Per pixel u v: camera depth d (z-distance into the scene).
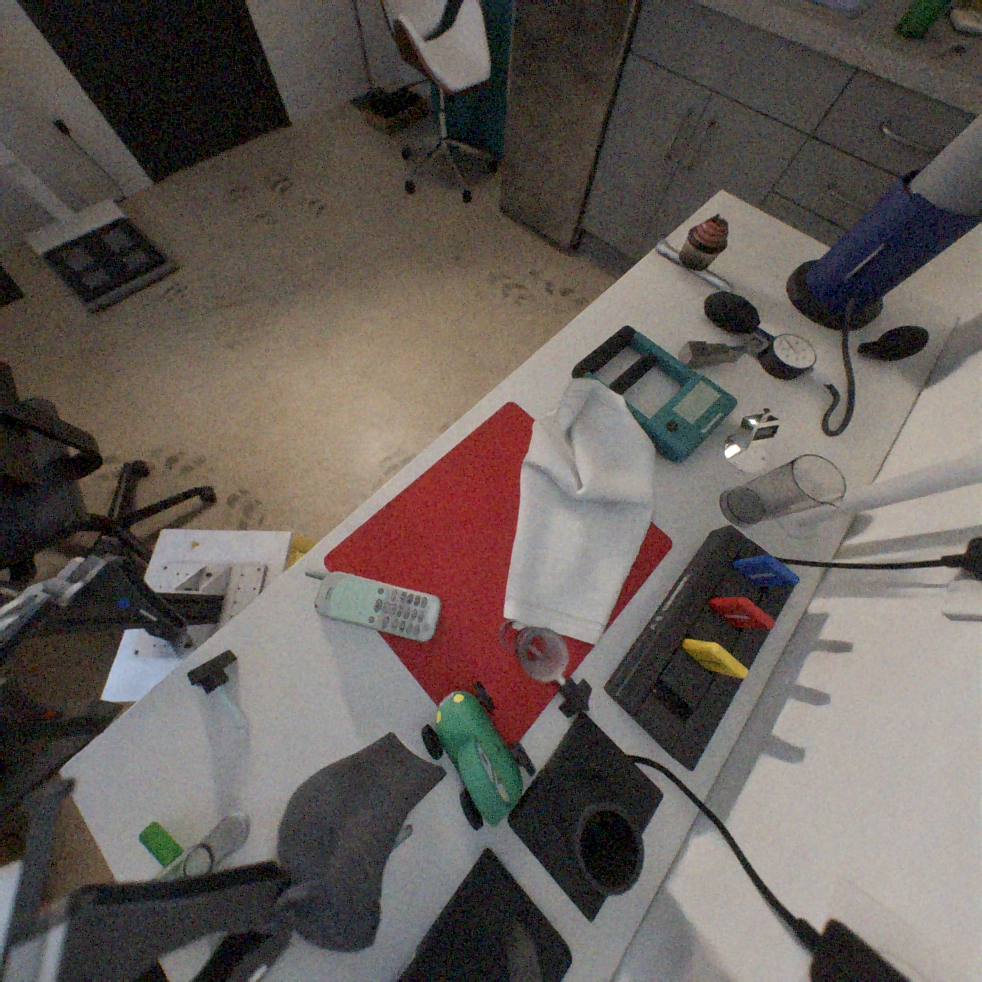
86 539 1.215
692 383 0.438
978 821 0.182
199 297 1.639
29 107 1.503
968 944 0.159
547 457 0.390
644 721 0.301
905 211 0.415
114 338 1.532
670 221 1.428
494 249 1.849
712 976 0.223
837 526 0.411
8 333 1.517
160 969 0.542
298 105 2.150
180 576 0.731
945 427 0.406
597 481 0.379
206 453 1.352
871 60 0.859
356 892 0.179
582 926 0.277
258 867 0.174
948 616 0.258
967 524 0.302
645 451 0.411
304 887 0.159
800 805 0.252
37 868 0.121
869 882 0.198
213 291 1.656
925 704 0.235
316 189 1.966
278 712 0.320
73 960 0.117
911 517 0.354
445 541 0.382
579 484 0.394
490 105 1.924
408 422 1.442
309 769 0.306
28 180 1.495
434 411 1.467
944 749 0.212
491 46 1.725
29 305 1.578
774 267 0.574
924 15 0.829
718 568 0.352
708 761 0.321
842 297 0.504
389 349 1.576
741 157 1.158
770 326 0.525
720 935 0.235
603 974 0.268
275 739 0.312
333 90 2.228
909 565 0.290
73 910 0.122
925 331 0.466
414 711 0.325
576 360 0.485
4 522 0.774
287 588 0.359
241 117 2.002
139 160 1.821
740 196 1.226
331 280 1.715
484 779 0.243
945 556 0.268
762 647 0.359
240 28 1.787
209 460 1.342
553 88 1.368
